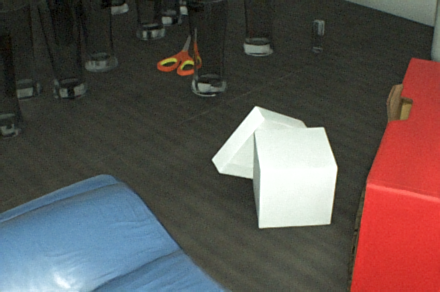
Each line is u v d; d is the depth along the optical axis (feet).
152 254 1.429
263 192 2.132
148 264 1.405
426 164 1.712
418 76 2.237
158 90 3.267
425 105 2.034
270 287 1.966
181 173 2.564
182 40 3.901
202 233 2.218
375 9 4.377
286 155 2.145
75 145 2.790
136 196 1.534
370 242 1.741
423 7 4.096
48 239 1.345
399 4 4.244
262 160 2.124
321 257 2.083
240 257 2.098
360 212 1.738
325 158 2.124
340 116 2.959
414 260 1.707
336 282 1.973
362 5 4.460
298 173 2.087
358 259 1.793
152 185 2.493
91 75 3.471
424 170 1.687
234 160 2.397
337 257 2.079
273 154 2.152
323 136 2.238
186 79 3.378
